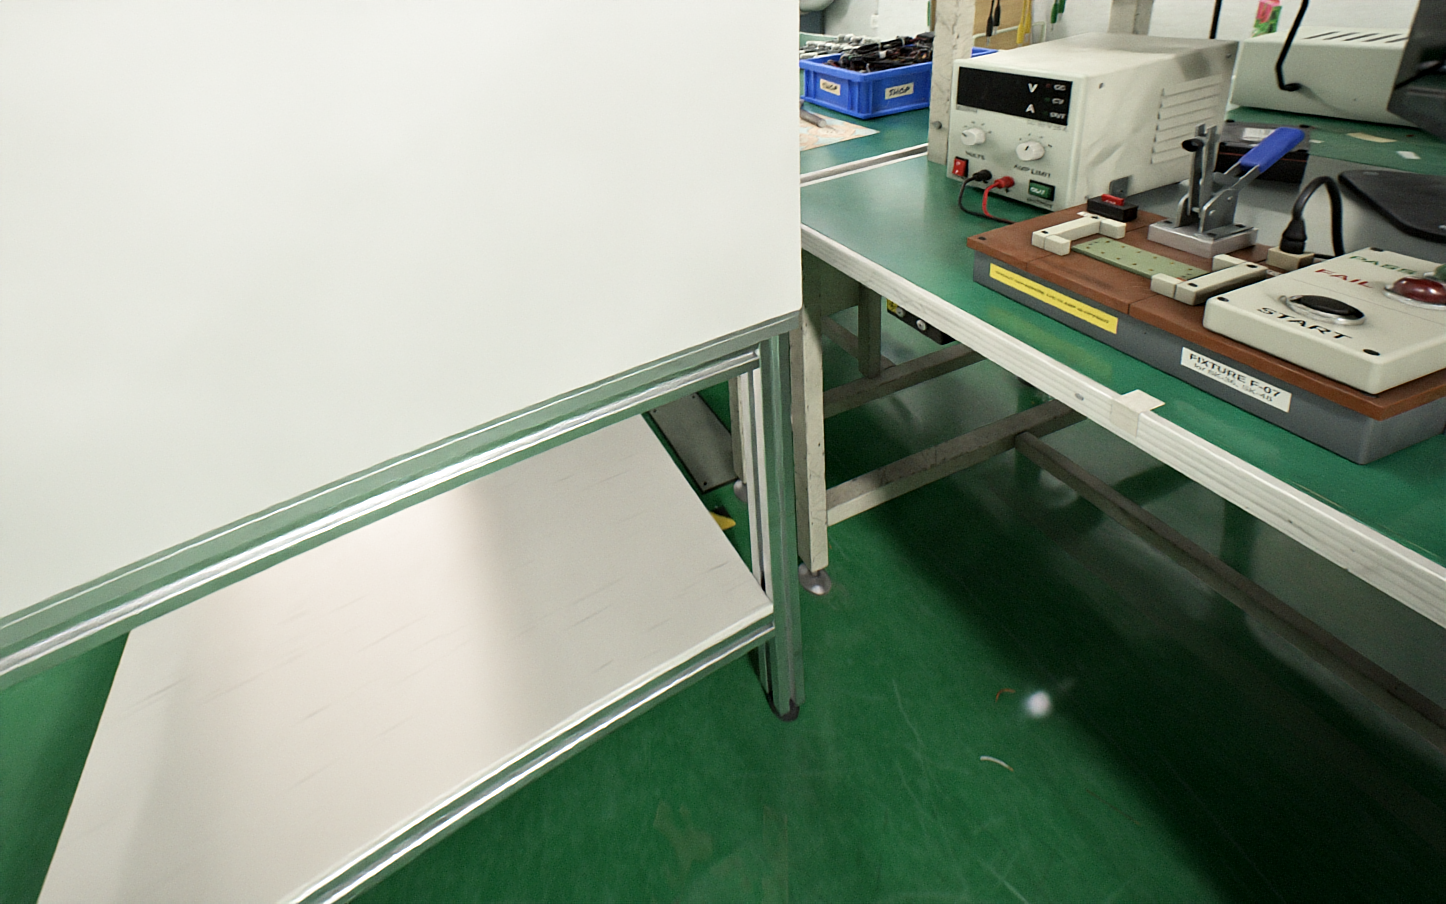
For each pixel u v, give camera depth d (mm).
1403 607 1176
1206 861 909
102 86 510
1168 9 3109
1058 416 1364
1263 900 881
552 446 769
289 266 592
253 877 784
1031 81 870
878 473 1260
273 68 549
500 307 683
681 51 694
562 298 709
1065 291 662
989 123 938
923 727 1035
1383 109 1071
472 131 627
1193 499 1362
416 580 1077
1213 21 940
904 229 895
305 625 1035
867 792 972
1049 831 932
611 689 899
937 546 1294
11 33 484
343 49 566
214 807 847
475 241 655
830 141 1271
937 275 778
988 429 1342
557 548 1098
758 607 978
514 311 690
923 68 1378
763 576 1007
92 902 792
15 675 605
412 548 1133
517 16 618
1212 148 658
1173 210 881
